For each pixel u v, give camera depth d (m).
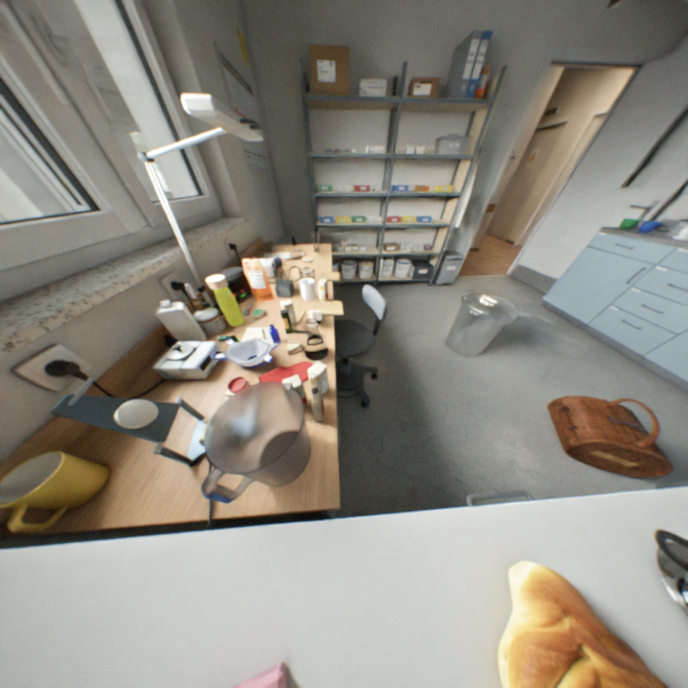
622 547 0.245
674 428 1.266
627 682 0.157
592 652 0.167
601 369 1.656
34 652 0.190
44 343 0.401
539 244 2.746
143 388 0.545
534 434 1.234
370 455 1.138
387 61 1.679
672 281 1.480
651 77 1.742
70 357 0.428
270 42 1.577
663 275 1.519
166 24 0.822
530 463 1.108
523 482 1.039
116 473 0.389
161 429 0.343
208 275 0.938
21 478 0.318
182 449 0.423
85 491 0.346
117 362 0.526
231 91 1.243
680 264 1.443
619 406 1.092
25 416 0.372
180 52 0.870
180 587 0.220
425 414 1.336
